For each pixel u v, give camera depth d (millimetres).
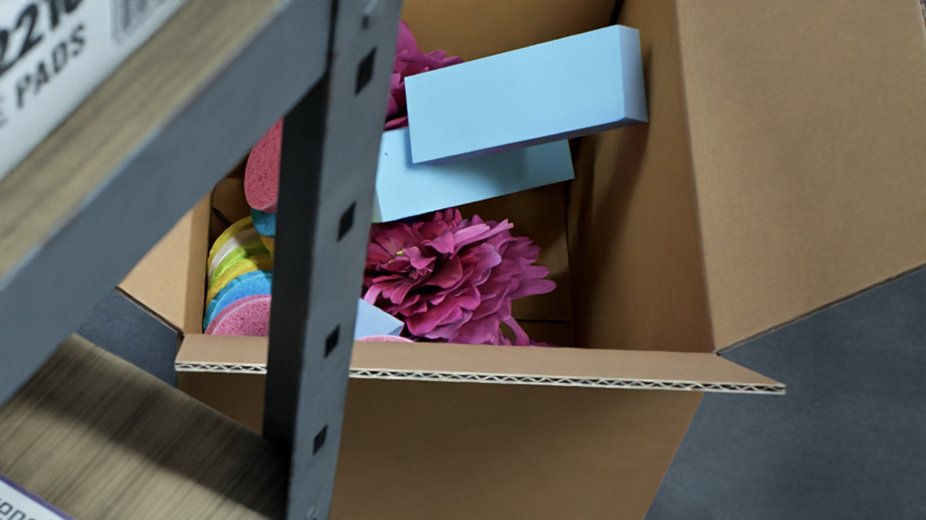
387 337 1089
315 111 585
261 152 1267
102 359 807
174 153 453
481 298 1209
